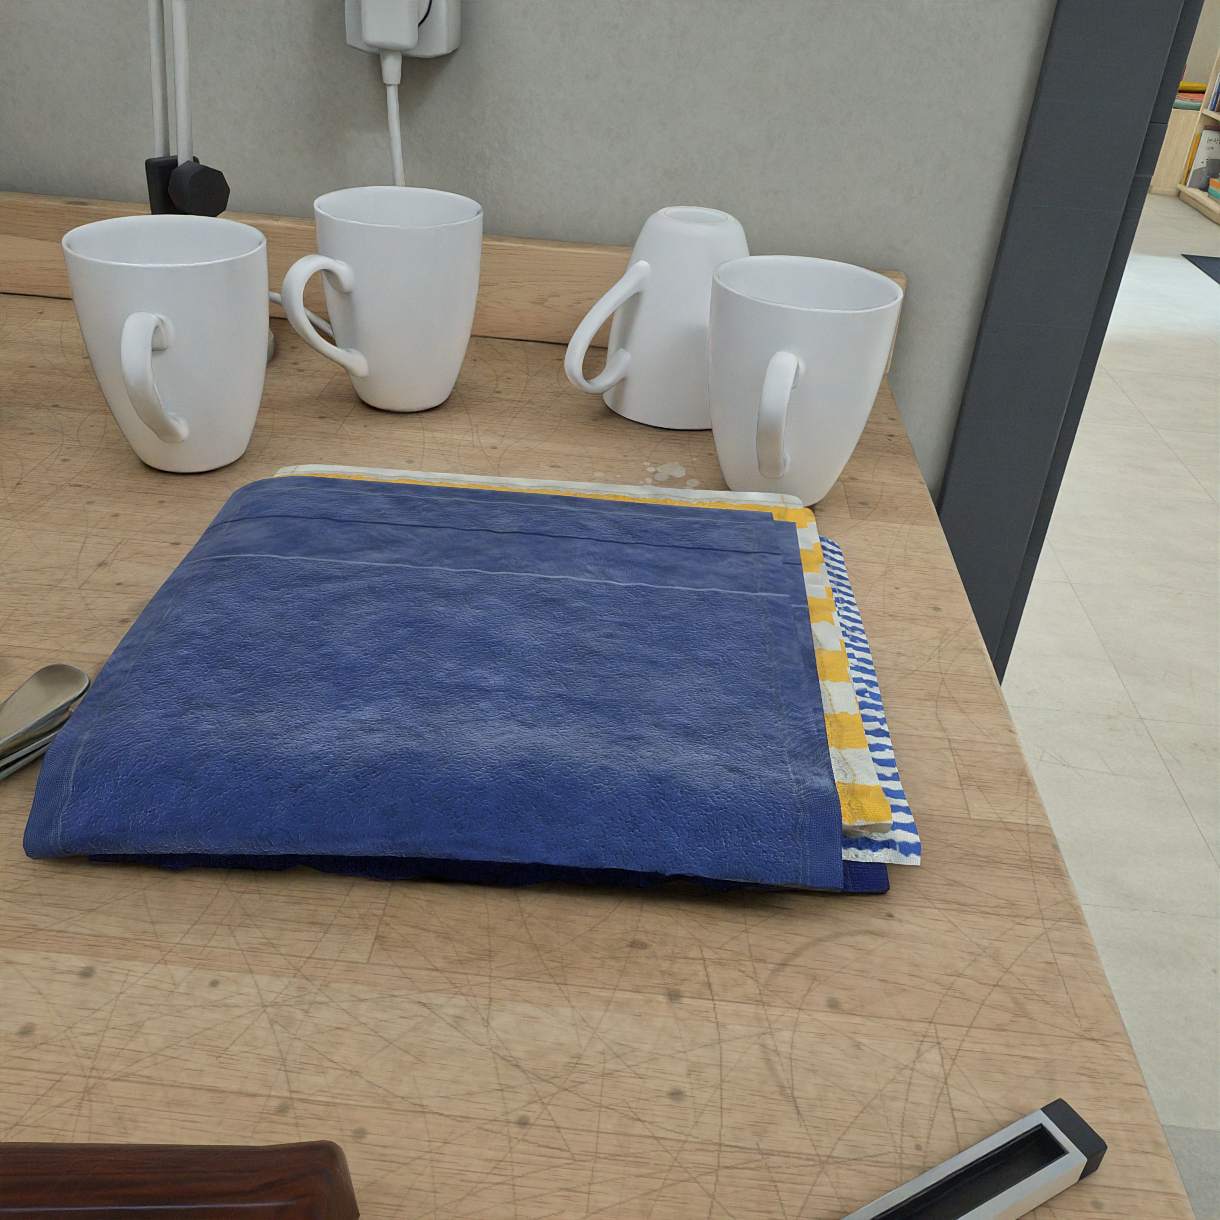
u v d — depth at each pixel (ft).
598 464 1.942
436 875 1.102
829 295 1.839
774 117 2.230
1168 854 5.471
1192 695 6.624
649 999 1.015
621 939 1.070
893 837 1.135
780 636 1.358
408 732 1.141
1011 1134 0.890
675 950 1.063
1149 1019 4.635
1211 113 17.869
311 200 2.371
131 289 1.586
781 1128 0.917
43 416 1.951
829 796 1.097
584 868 1.109
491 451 1.956
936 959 1.076
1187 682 6.735
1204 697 6.615
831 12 2.132
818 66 2.179
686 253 1.966
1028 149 2.192
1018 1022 1.021
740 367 1.686
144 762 1.095
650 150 2.276
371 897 1.093
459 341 2.008
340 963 1.025
